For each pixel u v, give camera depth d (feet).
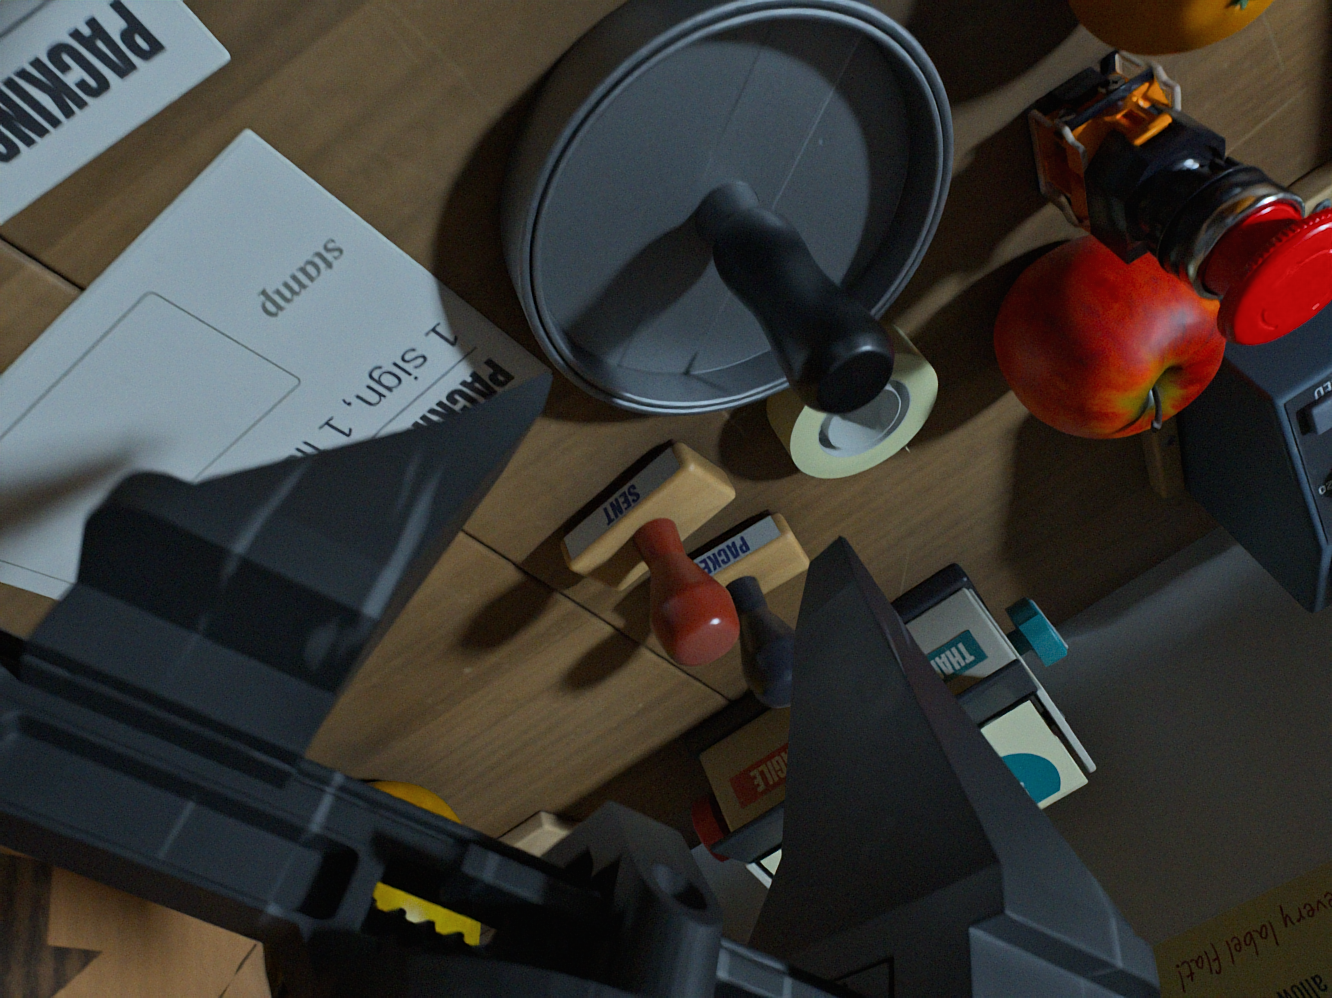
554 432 0.969
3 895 0.791
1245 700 1.687
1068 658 1.864
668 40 0.646
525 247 0.721
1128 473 1.483
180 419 0.796
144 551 0.300
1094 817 1.717
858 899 0.440
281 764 0.328
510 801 1.520
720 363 0.948
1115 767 1.738
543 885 0.325
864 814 0.458
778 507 1.207
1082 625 1.879
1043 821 0.423
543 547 1.094
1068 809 1.744
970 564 1.510
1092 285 0.940
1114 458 1.433
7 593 0.864
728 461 1.104
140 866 0.304
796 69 0.746
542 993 0.274
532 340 0.874
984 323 1.093
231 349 0.767
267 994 0.987
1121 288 0.928
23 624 0.897
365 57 0.649
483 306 0.828
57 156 0.621
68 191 0.642
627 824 0.354
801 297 0.686
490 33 0.668
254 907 0.311
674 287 0.858
